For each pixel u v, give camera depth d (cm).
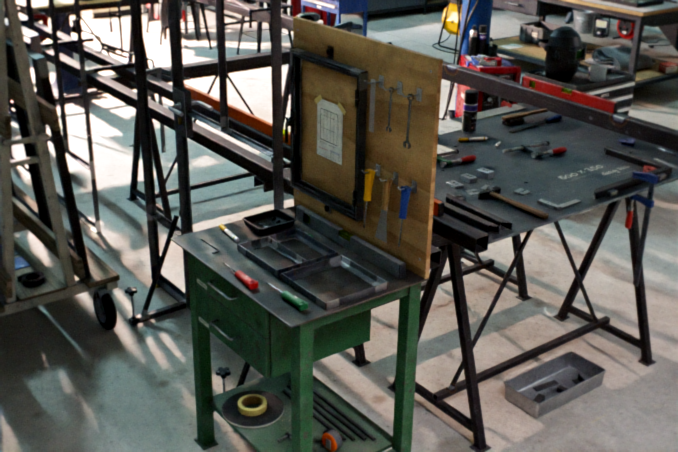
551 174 379.2
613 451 353.2
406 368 305.8
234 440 354.7
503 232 323.8
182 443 352.3
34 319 437.1
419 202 285.9
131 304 428.9
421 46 995.4
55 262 493.6
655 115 771.8
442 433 361.5
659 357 416.9
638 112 779.0
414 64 272.8
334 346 308.7
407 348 302.7
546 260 508.2
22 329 428.4
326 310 272.7
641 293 405.0
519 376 386.7
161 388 386.2
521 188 362.4
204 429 347.3
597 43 1027.4
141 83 434.2
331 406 341.6
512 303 461.5
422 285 452.9
